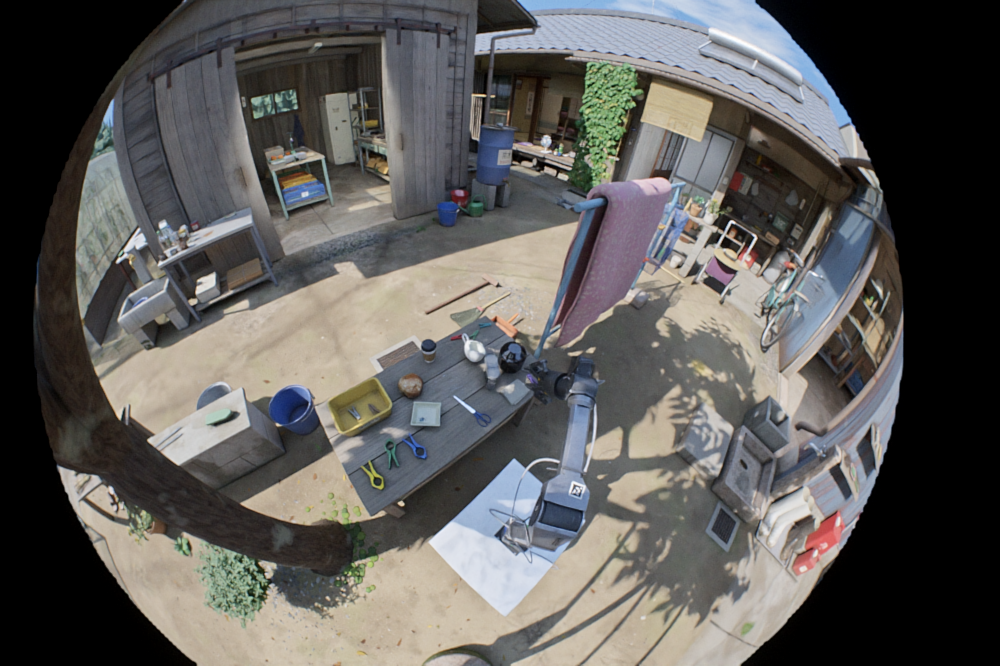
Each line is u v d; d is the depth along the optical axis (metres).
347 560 0.938
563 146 5.437
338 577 0.889
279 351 1.765
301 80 4.161
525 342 1.987
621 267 1.341
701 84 1.952
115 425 0.206
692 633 0.577
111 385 1.233
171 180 1.403
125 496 0.201
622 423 1.545
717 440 1.332
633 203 0.988
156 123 0.980
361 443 0.873
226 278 2.165
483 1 2.030
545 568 0.618
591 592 0.887
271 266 2.494
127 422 0.768
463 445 0.900
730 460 1.203
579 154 3.770
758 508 0.944
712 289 2.814
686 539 1.007
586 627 0.759
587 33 3.221
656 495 1.213
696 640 0.526
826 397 1.590
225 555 0.627
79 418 0.114
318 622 0.708
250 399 1.471
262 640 0.535
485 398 1.038
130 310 1.431
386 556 0.995
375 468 0.818
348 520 1.088
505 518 0.726
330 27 1.447
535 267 2.726
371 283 2.374
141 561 0.475
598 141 3.382
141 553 0.522
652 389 1.733
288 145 4.992
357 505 1.147
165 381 1.426
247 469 1.127
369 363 1.763
